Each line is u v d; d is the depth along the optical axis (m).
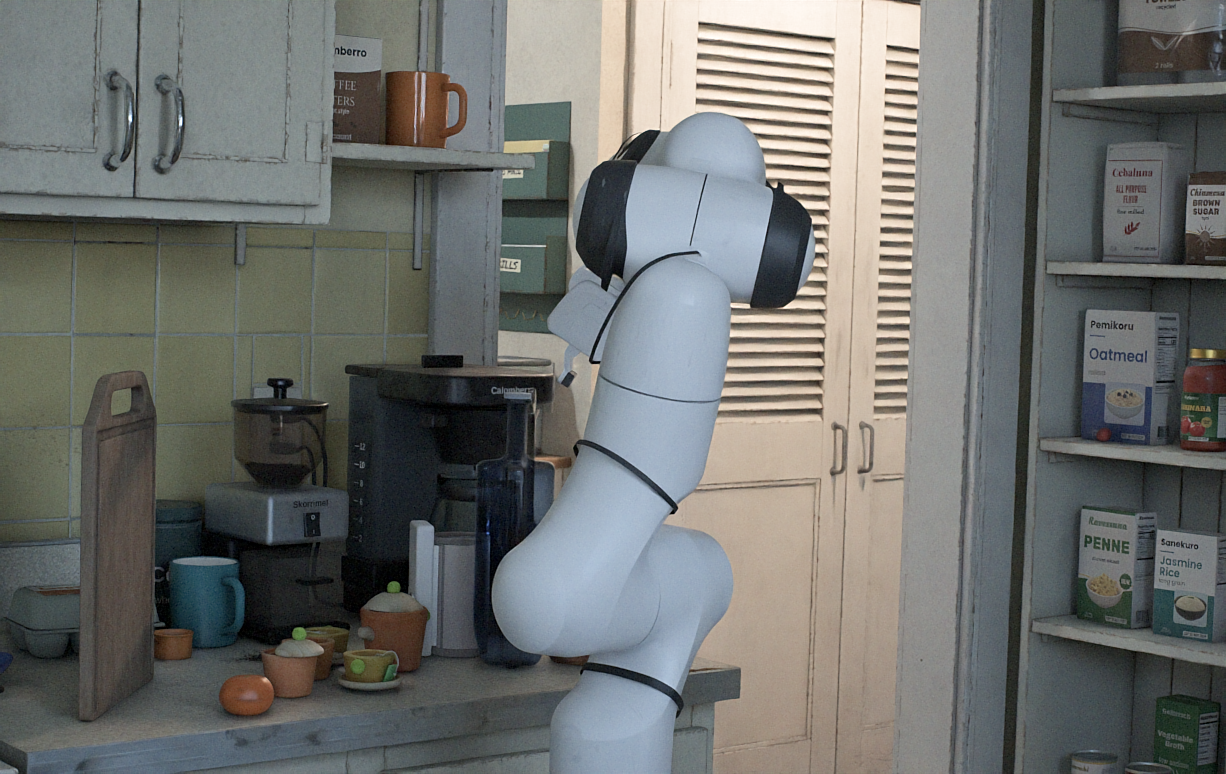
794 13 5.190
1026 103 3.643
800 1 5.200
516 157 2.771
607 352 1.919
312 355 2.834
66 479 2.626
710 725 2.533
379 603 2.392
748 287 1.961
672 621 1.967
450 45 2.916
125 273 2.659
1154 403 3.522
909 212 5.480
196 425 2.734
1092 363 3.602
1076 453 3.556
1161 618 3.501
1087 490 3.703
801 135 5.230
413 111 2.734
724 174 2.014
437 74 2.741
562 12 4.939
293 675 2.234
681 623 1.974
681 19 4.972
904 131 5.451
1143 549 3.560
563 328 2.502
